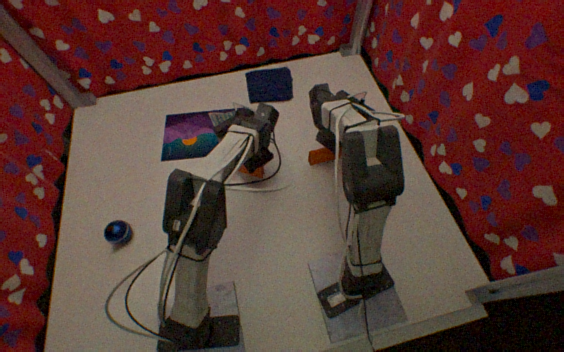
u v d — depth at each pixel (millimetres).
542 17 496
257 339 706
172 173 460
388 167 467
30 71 895
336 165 497
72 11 837
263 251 809
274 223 848
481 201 753
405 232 828
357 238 532
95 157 972
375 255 579
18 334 667
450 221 841
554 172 546
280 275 777
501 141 652
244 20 1004
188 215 476
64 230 850
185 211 480
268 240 824
